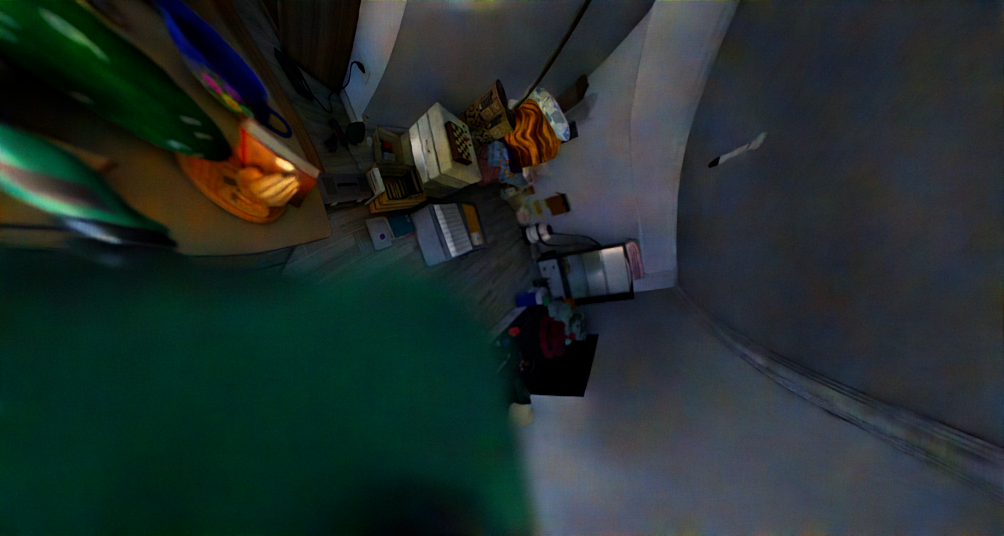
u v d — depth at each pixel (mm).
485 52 1598
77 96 481
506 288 3512
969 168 1082
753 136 1773
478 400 92
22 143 397
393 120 1823
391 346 63
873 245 1217
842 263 1290
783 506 1032
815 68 1540
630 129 2852
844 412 1322
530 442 1781
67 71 464
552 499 1235
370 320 59
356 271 63
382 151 1890
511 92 2218
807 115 1499
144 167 544
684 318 2540
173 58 616
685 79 2565
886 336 1221
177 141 518
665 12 2491
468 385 88
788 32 1766
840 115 1376
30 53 454
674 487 1094
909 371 1206
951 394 1156
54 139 483
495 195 3583
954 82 1147
